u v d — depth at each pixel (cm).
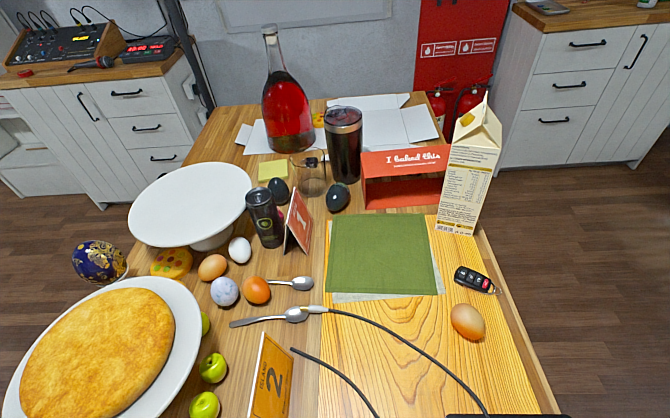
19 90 161.5
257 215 58.7
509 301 53.3
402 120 96.9
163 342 39.8
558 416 40.5
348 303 55.3
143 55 155.5
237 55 204.5
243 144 94.8
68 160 192.2
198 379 48.9
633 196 188.2
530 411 41.9
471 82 201.7
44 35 171.9
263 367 41.1
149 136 179.2
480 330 46.8
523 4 169.0
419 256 60.7
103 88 159.8
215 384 48.2
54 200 236.7
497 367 46.0
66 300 172.2
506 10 173.6
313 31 193.6
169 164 192.9
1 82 157.1
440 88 192.6
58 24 193.3
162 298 47.1
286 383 45.8
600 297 146.6
